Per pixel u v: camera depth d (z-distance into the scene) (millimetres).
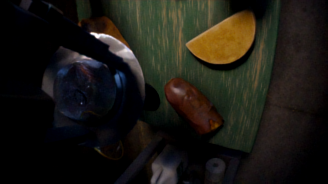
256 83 356
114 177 1295
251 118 390
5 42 55
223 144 455
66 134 150
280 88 843
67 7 749
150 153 941
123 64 192
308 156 883
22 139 55
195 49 361
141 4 405
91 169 1069
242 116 400
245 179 1178
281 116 892
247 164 1120
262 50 325
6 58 59
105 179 1204
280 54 783
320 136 807
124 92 192
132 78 191
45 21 70
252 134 404
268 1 284
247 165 1123
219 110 422
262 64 335
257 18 306
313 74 731
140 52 461
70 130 160
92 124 187
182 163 988
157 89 483
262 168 1075
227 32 316
